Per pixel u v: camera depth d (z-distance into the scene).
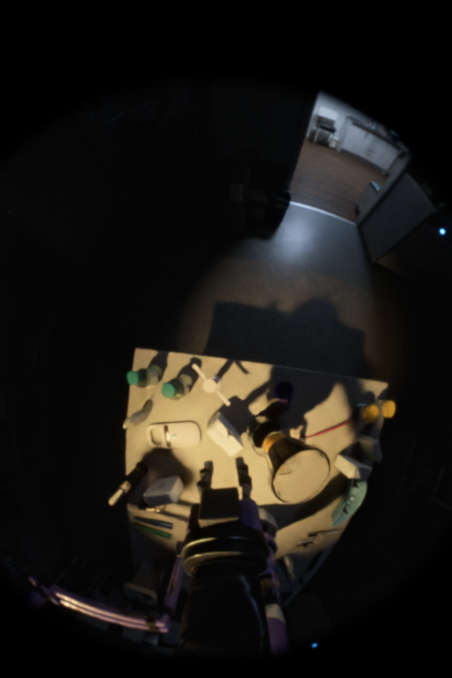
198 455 0.369
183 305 1.228
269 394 0.364
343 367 1.092
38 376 1.067
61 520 1.201
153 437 0.380
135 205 1.381
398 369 1.024
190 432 0.363
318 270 1.153
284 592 0.197
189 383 0.381
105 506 1.186
